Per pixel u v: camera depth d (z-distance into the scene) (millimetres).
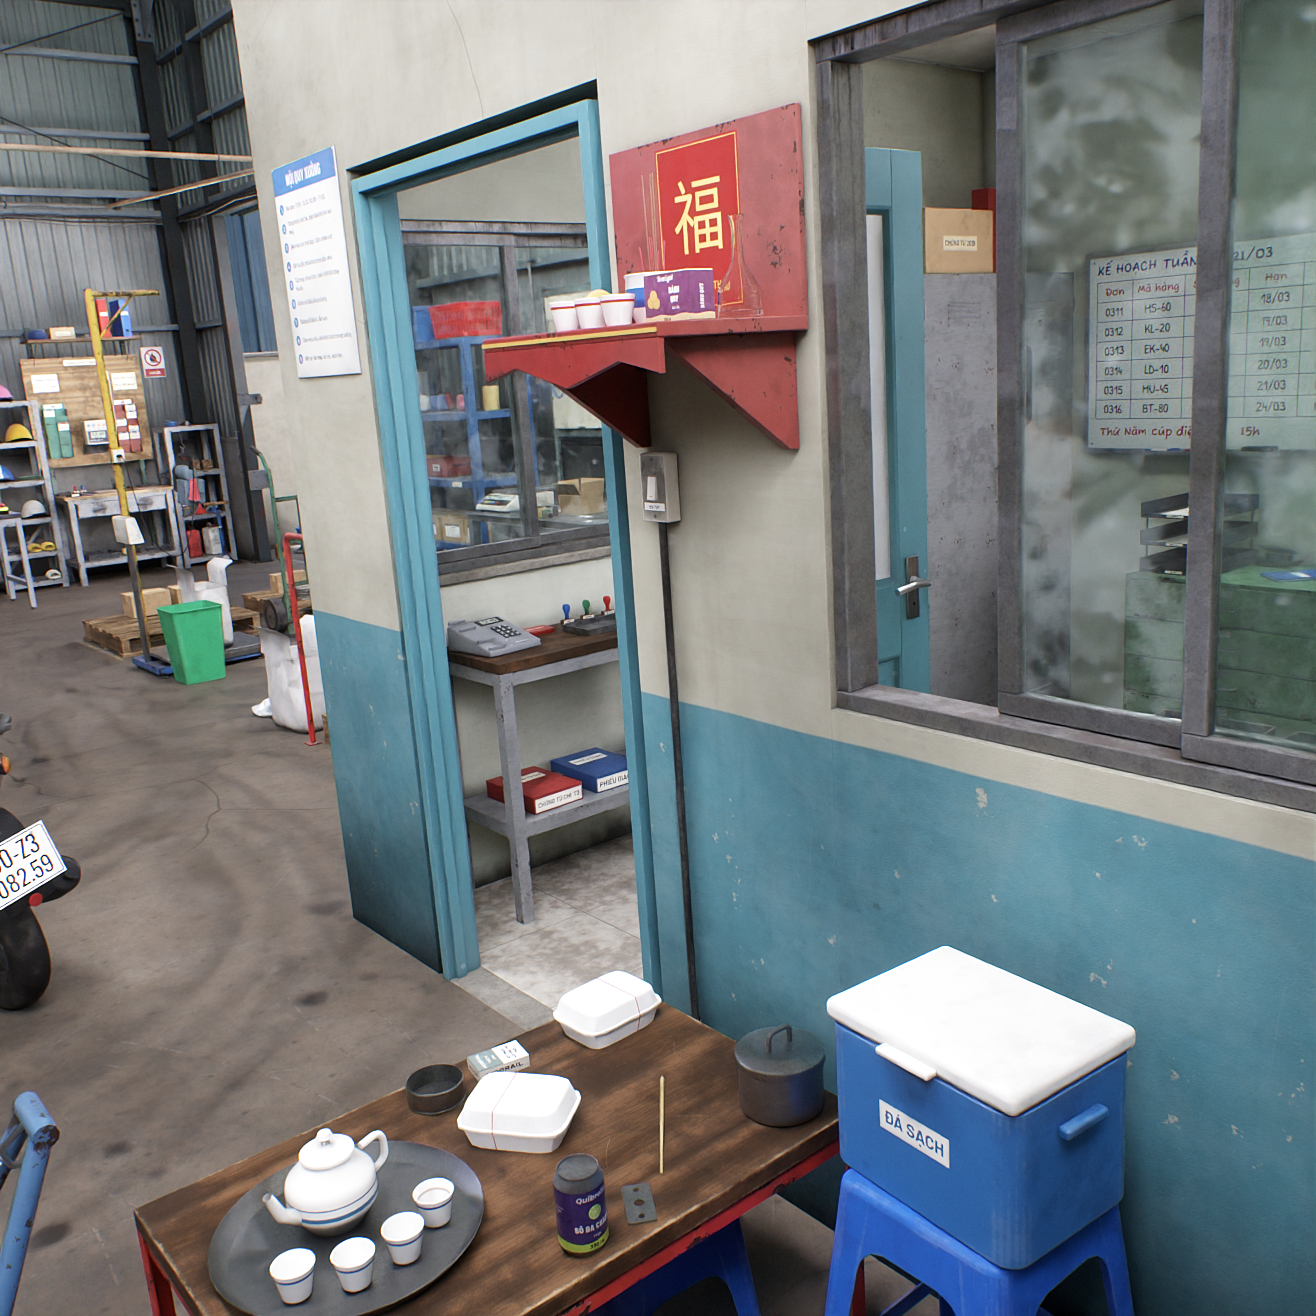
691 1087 1972
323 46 2870
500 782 3802
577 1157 1632
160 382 11913
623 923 3602
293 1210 1641
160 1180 2567
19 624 9280
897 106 4644
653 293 1815
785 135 1841
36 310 11143
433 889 3329
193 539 11785
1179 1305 1730
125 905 3979
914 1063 1562
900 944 2009
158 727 6107
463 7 2421
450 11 2457
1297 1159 1550
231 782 5165
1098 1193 1590
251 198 10319
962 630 4597
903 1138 1626
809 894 2154
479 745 3857
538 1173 1785
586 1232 1595
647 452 2256
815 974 2184
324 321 3129
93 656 7925
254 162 3269
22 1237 1311
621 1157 1809
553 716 4022
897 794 1949
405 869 3415
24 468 11165
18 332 10986
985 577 4642
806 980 2206
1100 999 1730
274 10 3018
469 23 2416
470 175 3571
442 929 3300
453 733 3234
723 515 2132
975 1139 1516
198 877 4170
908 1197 1641
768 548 2063
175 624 6844
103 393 7297
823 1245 2252
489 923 3661
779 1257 2229
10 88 10791
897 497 2917
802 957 2202
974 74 4895
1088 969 1736
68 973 3530
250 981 3408
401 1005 3222
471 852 3892
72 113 11121
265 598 8872
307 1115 2762
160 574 11420
